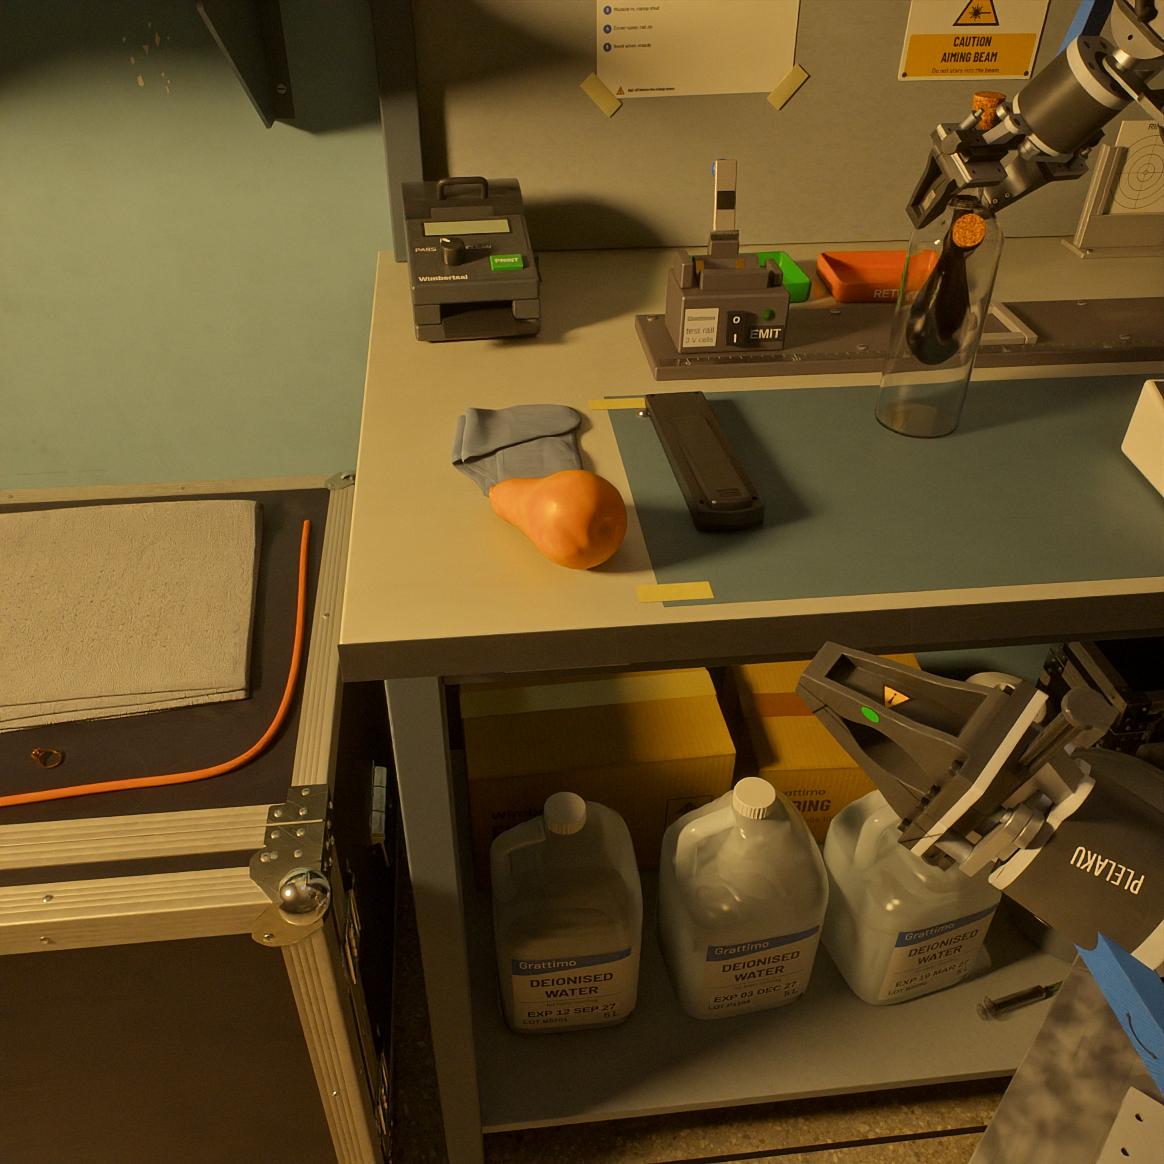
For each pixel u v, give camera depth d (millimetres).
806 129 1172
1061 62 695
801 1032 1274
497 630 679
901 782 410
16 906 791
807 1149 1302
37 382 1284
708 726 1374
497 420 874
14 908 789
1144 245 1242
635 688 1428
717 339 969
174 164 1154
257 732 940
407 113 1094
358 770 1125
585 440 875
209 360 1293
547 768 1313
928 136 1192
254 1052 918
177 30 1078
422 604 699
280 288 1249
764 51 1118
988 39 1135
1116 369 994
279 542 1172
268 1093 961
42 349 1261
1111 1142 836
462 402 925
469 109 1120
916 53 1135
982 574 732
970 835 424
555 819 1132
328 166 1173
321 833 848
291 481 1271
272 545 1168
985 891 1202
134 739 931
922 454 862
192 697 963
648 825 1400
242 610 1060
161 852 832
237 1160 1027
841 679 408
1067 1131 853
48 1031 865
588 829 1157
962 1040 1268
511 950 1160
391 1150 1203
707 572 730
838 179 1210
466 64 1094
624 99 1132
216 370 1301
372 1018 1118
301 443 1374
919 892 1189
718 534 767
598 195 1190
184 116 1127
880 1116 1335
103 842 839
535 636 681
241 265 1228
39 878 813
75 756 914
